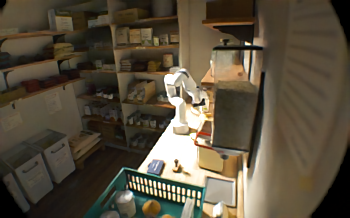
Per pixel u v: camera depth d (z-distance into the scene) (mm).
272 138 385
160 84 2398
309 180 181
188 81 1258
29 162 1481
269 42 476
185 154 1101
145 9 2119
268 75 476
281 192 275
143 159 2366
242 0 697
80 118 2673
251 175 589
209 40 1971
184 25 1788
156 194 812
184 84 1303
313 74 204
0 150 1514
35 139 1835
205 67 2092
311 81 209
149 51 2292
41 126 2034
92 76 2815
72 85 2484
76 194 1780
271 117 413
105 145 2717
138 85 2207
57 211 1542
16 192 1305
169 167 994
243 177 782
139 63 2008
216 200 754
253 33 798
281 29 358
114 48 2012
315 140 184
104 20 1962
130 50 2359
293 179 235
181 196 720
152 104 2095
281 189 278
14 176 1402
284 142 301
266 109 474
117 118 2429
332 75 157
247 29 810
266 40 518
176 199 737
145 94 2143
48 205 1599
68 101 2433
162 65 2291
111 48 2027
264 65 538
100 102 2945
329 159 148
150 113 2630
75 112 2570
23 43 1733
